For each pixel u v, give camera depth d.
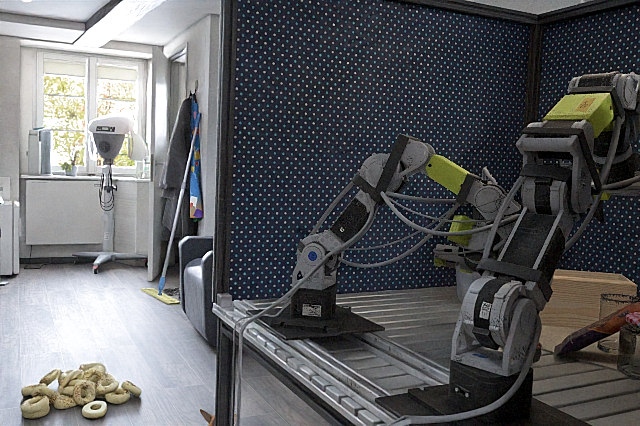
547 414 0.763
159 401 2.805
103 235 5.974
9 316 4.132
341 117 1.595
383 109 1.650
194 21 5.031
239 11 1.451
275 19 1.492
